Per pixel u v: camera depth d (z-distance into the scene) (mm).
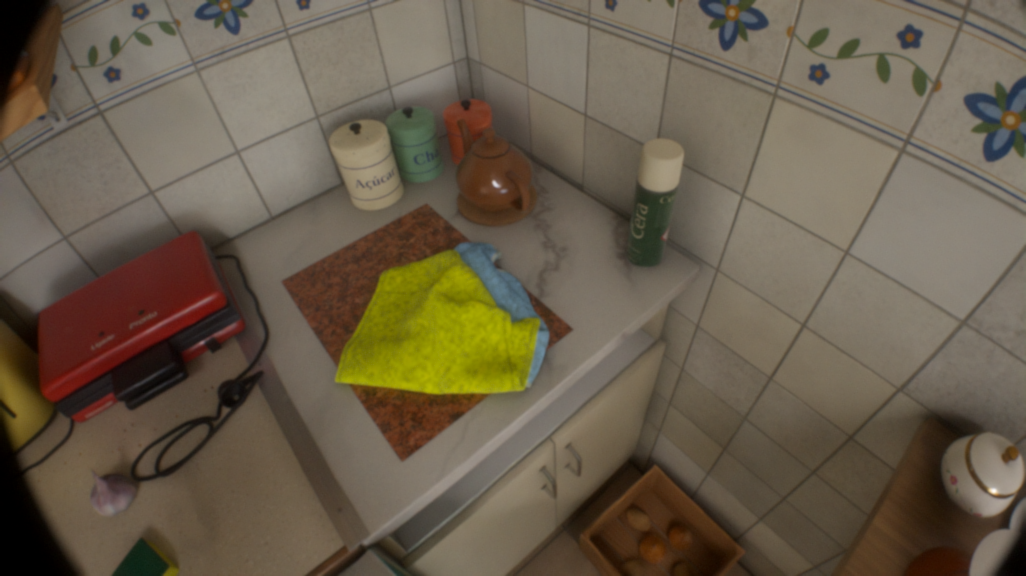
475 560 895
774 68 520
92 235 679
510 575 1231
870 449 682
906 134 446
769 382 792
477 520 769
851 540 816
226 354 677
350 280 768
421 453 570
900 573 445
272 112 785
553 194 902
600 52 709
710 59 577
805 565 978
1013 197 390
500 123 1025
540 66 830
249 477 551
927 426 556
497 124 1036
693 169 690
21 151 546
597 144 820
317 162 892
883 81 438
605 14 664
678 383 1011
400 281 752
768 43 510
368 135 822
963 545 452
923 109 422
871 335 592
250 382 631
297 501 532
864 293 572
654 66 648
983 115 381
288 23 725
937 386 546
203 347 656
